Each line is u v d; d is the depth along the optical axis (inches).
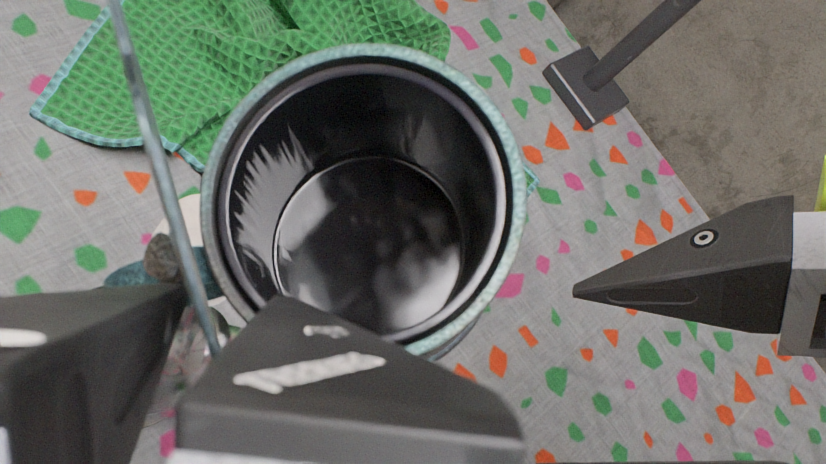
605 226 21.80
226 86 17.41
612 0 73.04
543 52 23.46
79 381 2.84
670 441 19.85
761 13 64.92
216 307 15.47
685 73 71.71
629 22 72.96
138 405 3.61
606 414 19.19
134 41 16.77
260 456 2.14
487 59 22.14
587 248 21.12
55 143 15.20
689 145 74.83
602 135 23.28
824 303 8.22
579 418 18.74
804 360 23.73
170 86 16.77
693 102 72.52
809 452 22.22
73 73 15.82
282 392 2.20
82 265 14.54
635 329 20.80
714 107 71.41
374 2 18.08
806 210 70.29
